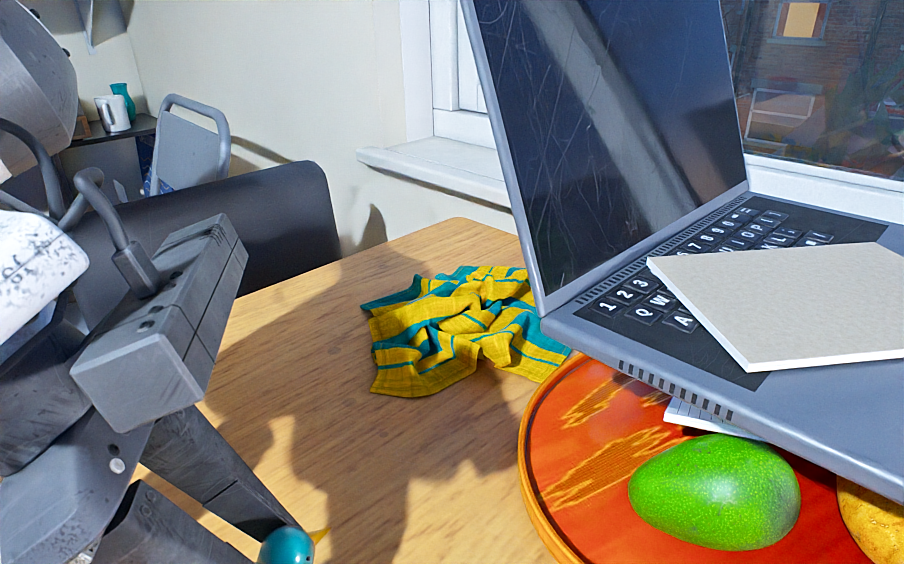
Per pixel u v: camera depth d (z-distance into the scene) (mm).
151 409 170
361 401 498
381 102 1045
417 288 669
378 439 456
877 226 455
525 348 558
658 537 362
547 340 563
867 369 288
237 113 1489
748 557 348
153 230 756
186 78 1659
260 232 865
